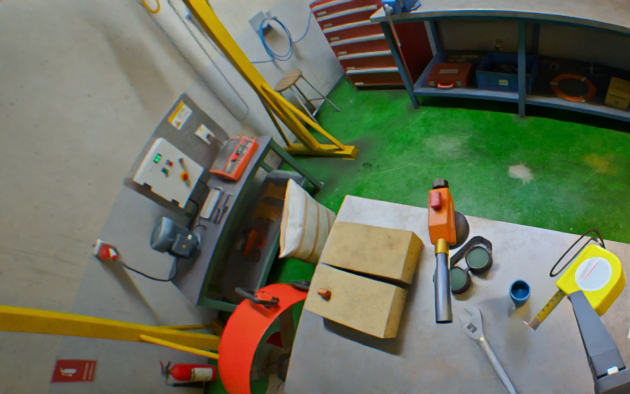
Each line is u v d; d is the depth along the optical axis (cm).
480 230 62.0
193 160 88.0
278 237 134.1
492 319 54.2
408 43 171.3
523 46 133.2
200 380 92.7
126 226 53.6
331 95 212.1
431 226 34.9
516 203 161.5
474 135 183.3
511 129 185.3
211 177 104.8
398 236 54.5
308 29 158.5
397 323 52.2
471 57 190.6
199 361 102.4
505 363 50.7
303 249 112.4
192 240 78.9
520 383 49.1
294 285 88.0
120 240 50.0
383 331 46.7
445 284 31.8
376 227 55.3
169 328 70.4
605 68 191.7
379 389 47.6
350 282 50.3
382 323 47.3
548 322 54.0
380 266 51.8
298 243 108.7
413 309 54.7
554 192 164.6
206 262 82.9
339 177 171.3
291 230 107.7
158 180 61.5
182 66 67.2
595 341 25.6
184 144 79.0
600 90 179.4
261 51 123.6
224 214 93.7
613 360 22.8
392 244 53.8
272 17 109.4
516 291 51.9
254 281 121.1
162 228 61.5
